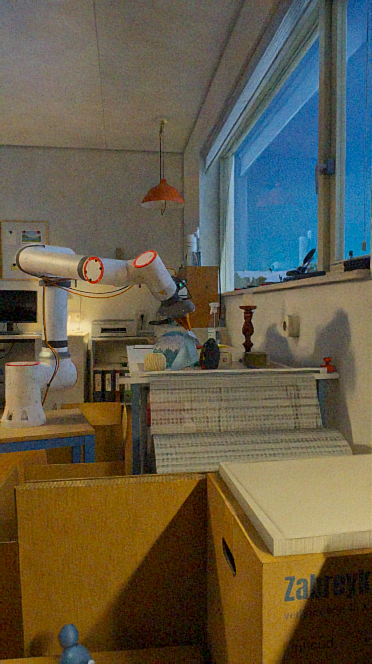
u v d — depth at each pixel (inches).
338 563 22.95
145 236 195.45
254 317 94.26
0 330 188.89
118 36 112.61
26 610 35.04
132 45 116.46
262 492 28.68
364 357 51.77
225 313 120.24
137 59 122.98
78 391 167.84
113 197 192.99
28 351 190.74
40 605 35.12
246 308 74.17
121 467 59.00
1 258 187.39
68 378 69.27
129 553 35.39
